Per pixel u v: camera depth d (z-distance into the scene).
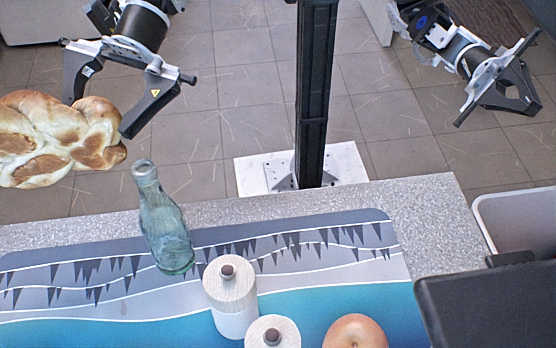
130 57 0.593
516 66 0.691
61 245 0.719
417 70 2.362
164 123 2.165
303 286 0.665
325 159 1.378
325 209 0.751
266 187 1.332
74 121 0.525
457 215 0.739
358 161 1.384
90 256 0.701
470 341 0.308
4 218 1.857
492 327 0.313
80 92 0.582
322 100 1.018
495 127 2.111
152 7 0.576
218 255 0.698
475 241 0.710
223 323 0.584
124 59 0.581
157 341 0.621
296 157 1.189
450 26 0.853
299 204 0.757
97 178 1.973
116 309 0.650
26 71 2.412
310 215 0.739
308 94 0.998
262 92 2.282
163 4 0.585
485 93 0.722
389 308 0.643
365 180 1.341
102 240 0.723
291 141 2.082
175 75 0.565
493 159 1.997
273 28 2.602
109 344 0.620
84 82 0.590
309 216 0.738
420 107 2.199
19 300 0.660
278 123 2.151
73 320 0.641
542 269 0.339
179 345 0.618
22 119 0.506
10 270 0.689
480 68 0.727
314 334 0.623
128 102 2.256
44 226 0.740
